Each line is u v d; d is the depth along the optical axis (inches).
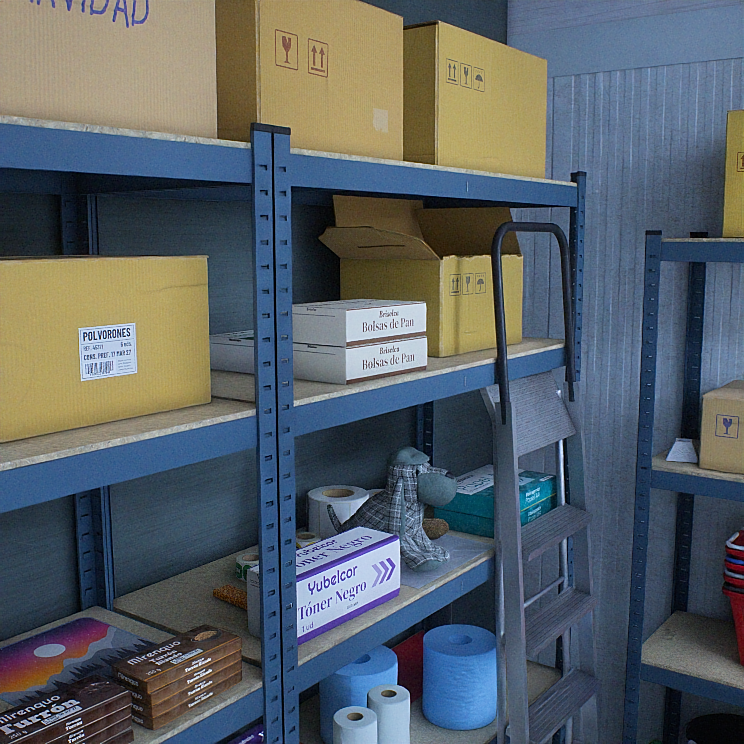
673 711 114.93
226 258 81.09
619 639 119.03
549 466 122.22
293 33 59.04
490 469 97.71
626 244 112.21
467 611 122.88
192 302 56.38
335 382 66.14
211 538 82.56
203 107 54.33
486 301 86.19
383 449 103.45
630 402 114.36
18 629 66.98
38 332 47.82
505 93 81.90
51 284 48.15
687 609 113.01
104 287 50.93
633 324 112.91
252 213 54.64
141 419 53.13
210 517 82.24
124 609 70.59
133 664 54.55
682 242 91.47
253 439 56.39
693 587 112.30
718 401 92.99
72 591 70.68
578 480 93.22
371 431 101.26
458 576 78.74
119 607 70.98
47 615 68.97
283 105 58.83
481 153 79.25
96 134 45.17
